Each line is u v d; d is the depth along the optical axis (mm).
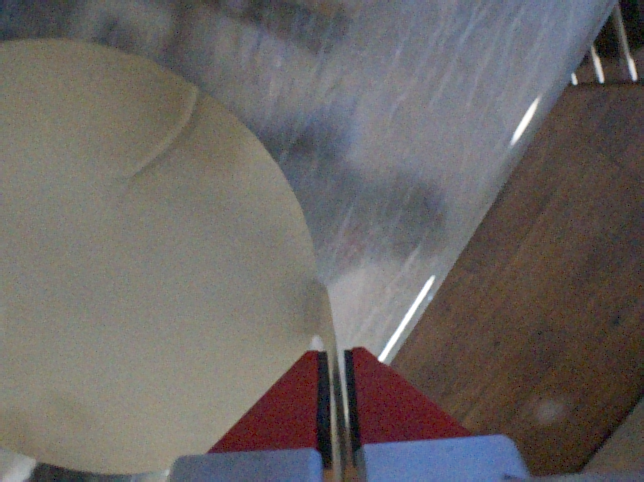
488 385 1237
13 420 140
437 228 124
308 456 67
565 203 1065
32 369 133
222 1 103
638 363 1235
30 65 105
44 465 147
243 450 72
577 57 112
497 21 106
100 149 112
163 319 129
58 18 102
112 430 142
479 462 62
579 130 1007
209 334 131
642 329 1197
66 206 117
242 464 67
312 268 126
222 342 132
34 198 116
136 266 123
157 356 133
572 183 1049
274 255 124
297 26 105
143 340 131
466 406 1258
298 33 106
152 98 108
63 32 103
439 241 125
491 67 110
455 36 107
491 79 111
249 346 133
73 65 105
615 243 1106
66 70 106
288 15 104
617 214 1080
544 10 106
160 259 123
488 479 60
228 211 119
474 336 1181
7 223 118
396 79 110
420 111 113
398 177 118
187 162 114
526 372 1227
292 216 121
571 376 1239
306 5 73
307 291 128
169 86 108
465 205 122
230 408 140
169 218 119
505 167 120
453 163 118
